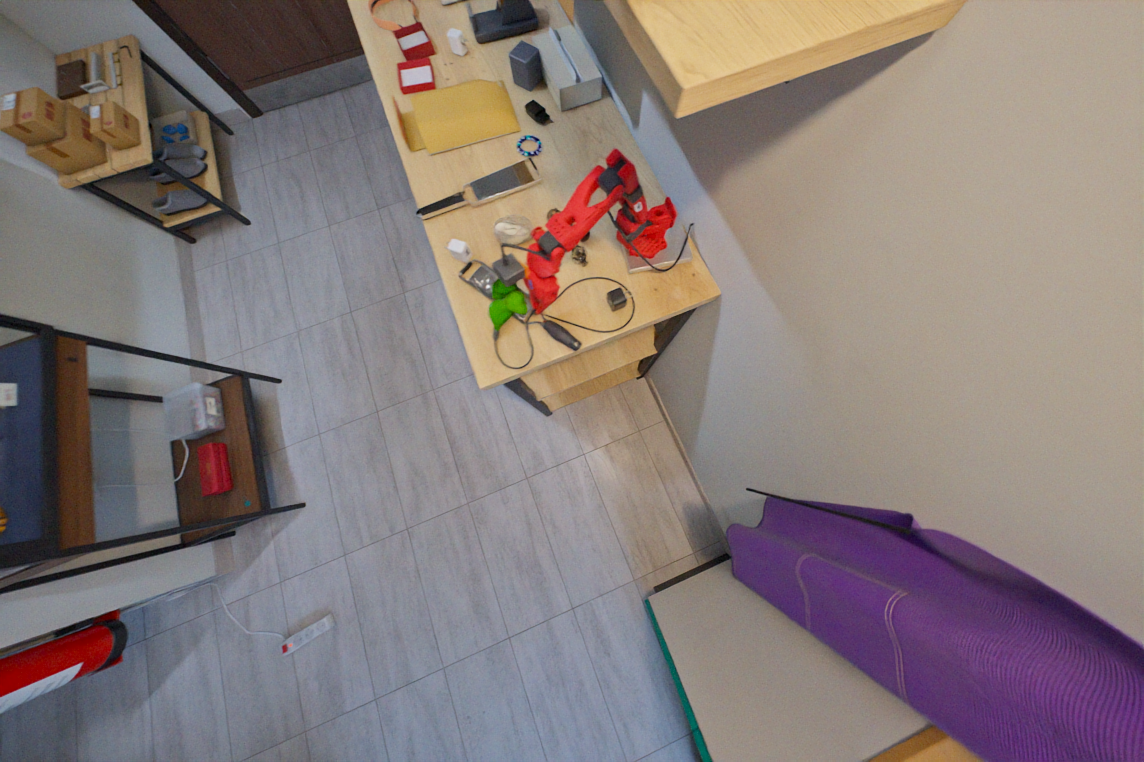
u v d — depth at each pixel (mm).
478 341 662
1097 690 274
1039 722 292
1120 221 216
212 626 1339
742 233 559
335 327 1644
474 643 1313
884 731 545
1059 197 235
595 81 765
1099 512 278
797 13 228
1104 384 248
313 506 1444
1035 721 295
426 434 1512
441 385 1566
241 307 1677
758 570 699
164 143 1751
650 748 1226
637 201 508
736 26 226
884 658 432
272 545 1409
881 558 510
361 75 1988
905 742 516
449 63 842
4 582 778
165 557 1201
